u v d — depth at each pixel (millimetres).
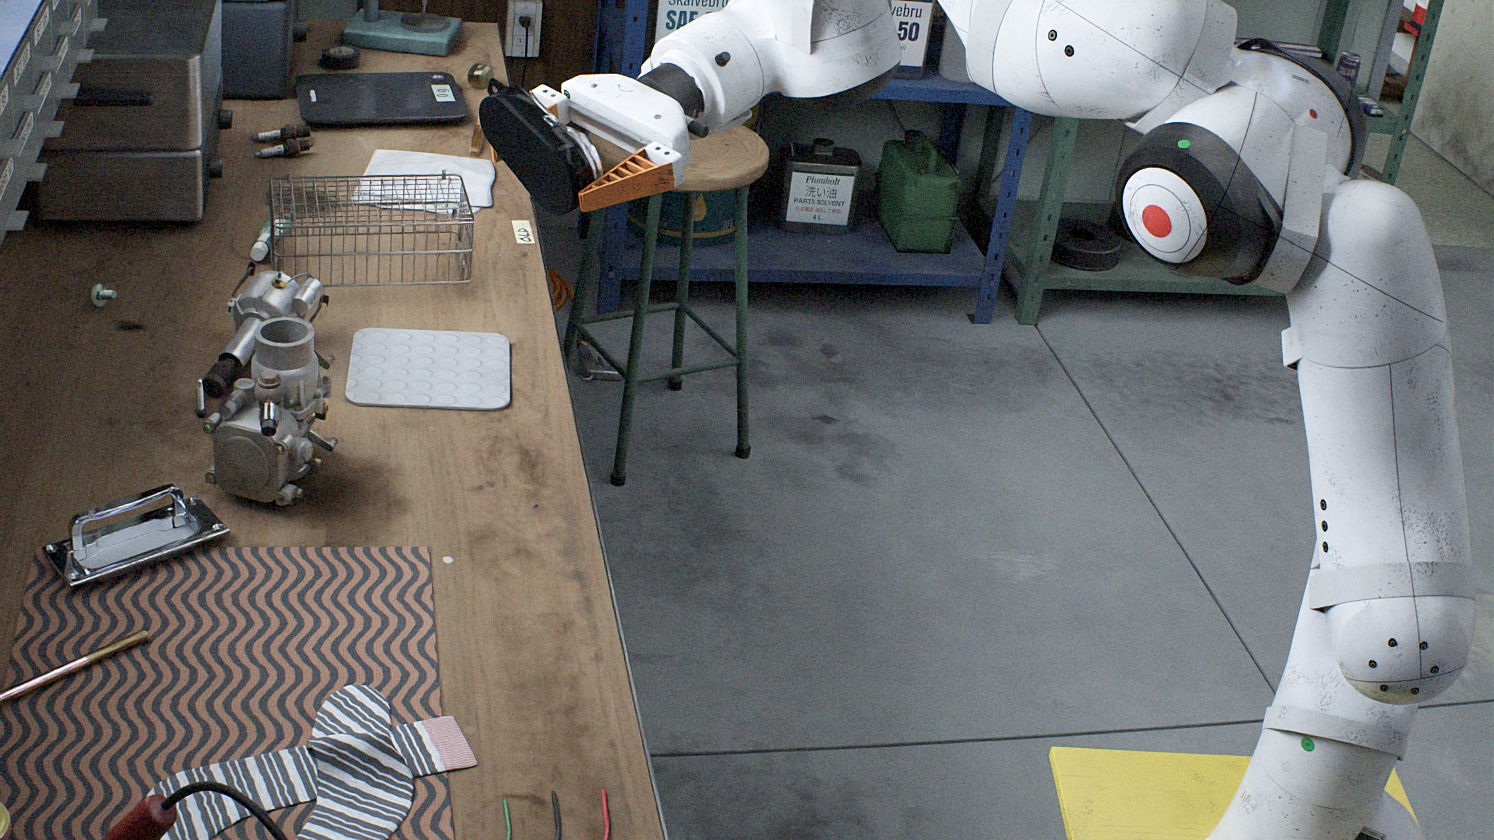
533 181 1363
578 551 1502
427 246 1964
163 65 1816
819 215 3926
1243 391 3824
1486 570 3307
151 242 1894
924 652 2884
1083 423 3608
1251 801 1356
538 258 1971
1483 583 3265
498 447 1626
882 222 4018
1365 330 1123
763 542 3100
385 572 1437
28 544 1401
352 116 2220
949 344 3833
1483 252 4760
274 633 1350
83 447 1535
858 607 2969
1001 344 3865
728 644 2839
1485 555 3355
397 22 2522
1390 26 4235
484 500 1549
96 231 1902
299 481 1536
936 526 3211
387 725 1273
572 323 3275
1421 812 2660
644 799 1250
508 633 1393
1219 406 3749
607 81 1427
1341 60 3944
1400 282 1111
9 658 1276
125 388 1629
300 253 1913
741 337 3207
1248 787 1364
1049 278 3916
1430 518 1159
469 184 2109
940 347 3816
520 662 1364
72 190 1866
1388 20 4225
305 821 1180
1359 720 1271
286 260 1895
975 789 2607
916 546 3147
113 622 1331
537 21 3770
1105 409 3671
